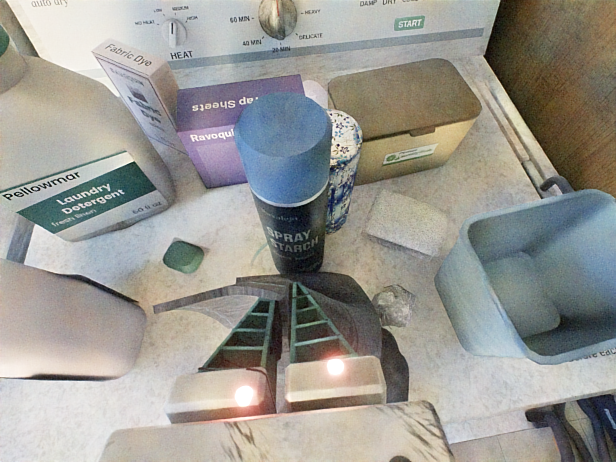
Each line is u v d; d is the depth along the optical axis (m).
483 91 0.524
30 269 0.228
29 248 0.400
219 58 0.510
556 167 0.615
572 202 0.296
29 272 0.224
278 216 0.233
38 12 0.439
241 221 0.415
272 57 0.520
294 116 0.192
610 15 0.482
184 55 0.500
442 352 0.339
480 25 0.532
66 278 0.250
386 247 0.396
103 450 0.075
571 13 0.542
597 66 0.512
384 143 0.361
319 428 0.075
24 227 0.431
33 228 0.446
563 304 0.352
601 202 0.293
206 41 0.491
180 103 0.361
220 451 0.073
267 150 0.180
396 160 0.400
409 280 0.376
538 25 0.610
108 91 0.317
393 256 0.390
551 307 0.358
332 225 0.383
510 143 0.475
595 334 0.268
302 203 0.219
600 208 0.295
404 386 0.303
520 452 1.055
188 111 0.355
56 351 0.230
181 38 0.475
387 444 0.071
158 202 0.395
